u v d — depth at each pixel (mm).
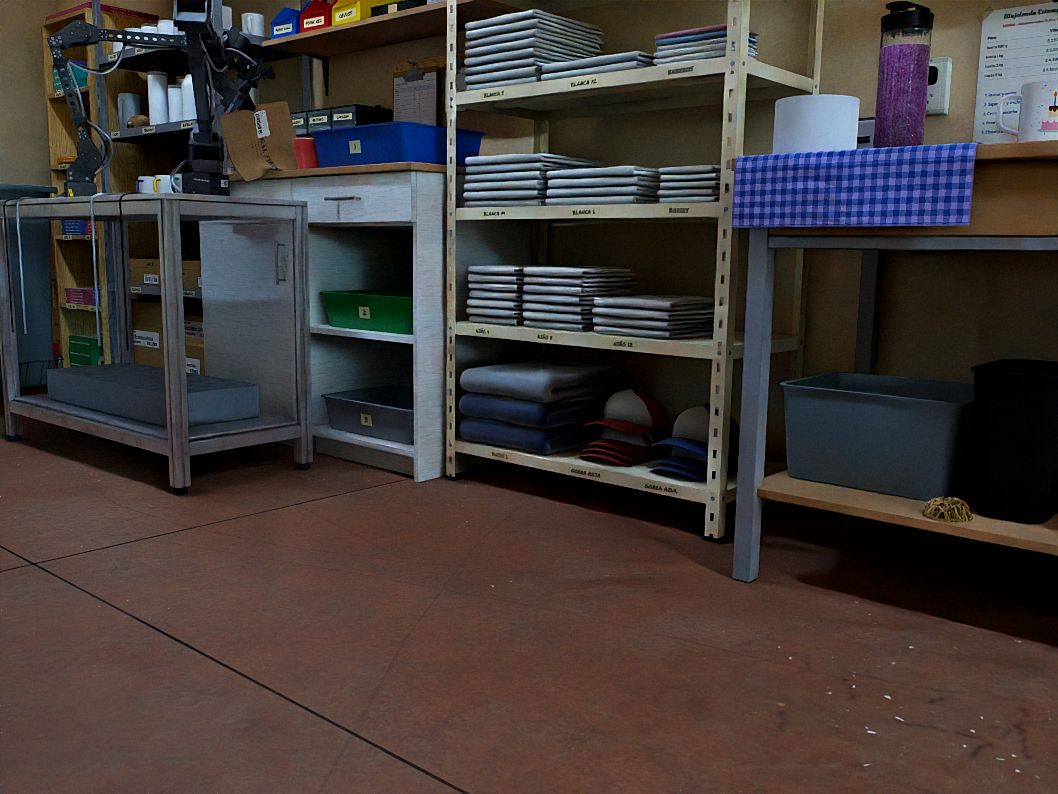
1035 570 2071
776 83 2393
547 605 1826
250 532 2261
